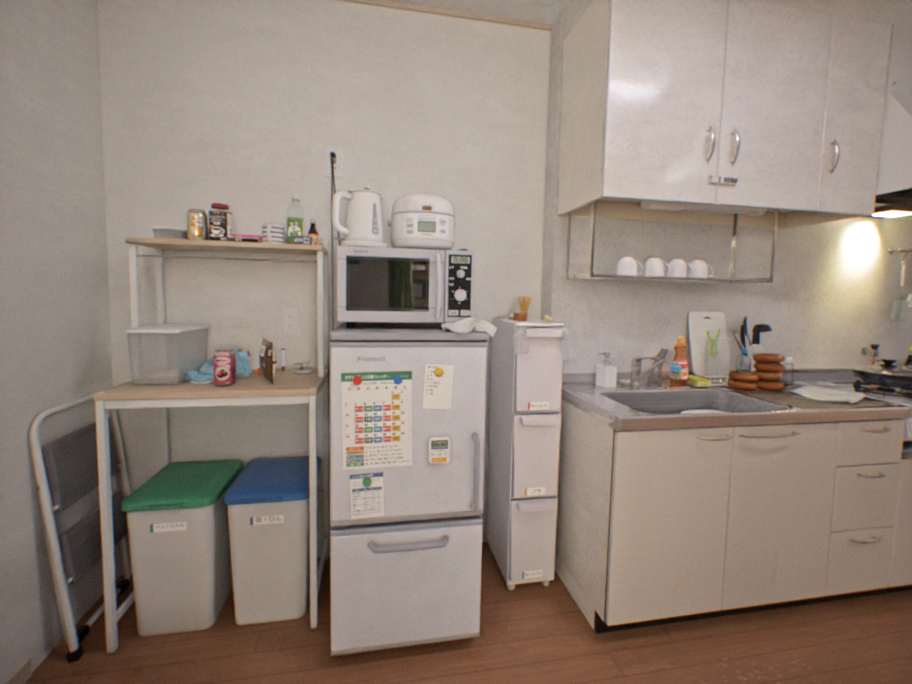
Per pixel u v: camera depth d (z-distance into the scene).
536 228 1.922
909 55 1.631
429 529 1.317
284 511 1.449
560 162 1.779
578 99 1.624
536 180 1.904
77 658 1.311
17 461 1.215
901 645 1.439
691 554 1.433
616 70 1.420
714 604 1.467
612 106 1.428
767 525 1.482
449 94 1.804
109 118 1.582
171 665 1.306
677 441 1.387
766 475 1.464
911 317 2.210
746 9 1.490
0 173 1.155
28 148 1.247
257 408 1.762
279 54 1.671
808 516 1.512
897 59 1.622
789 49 1.535
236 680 1.260
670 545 1.414
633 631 1.476
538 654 1.373
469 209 1.859
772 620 1.540
